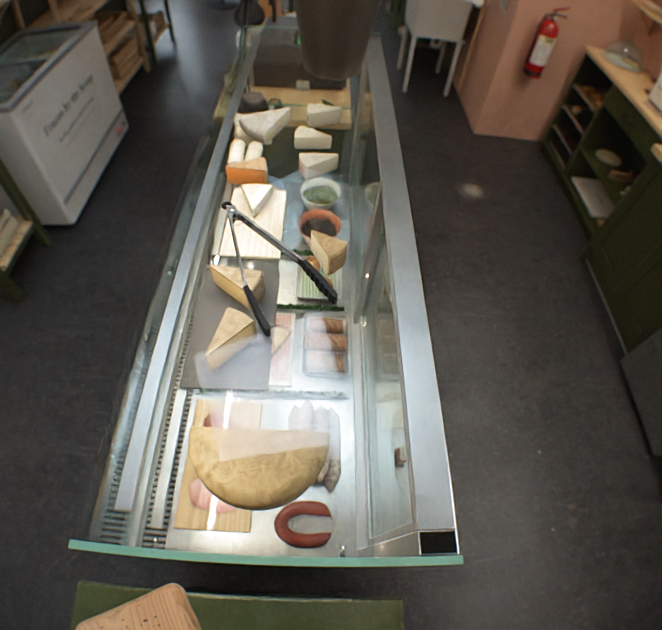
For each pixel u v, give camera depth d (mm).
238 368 856
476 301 2308
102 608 684
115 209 2561
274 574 1491
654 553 1564
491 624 1418
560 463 1798
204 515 1004
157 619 657
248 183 1202
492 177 2995
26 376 1871
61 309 2105
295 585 1474
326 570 1511
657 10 2037
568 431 1890
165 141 3012
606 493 1722
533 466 1786
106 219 2506
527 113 3150
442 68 3989
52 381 1869
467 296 2325
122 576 1437
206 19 4521
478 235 2621
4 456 1645
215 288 971
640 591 1471
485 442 1842
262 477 653
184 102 3355
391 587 1488
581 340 2199
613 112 2322
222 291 967
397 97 3596
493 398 1971
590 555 1568
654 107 2037
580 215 2784
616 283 2186
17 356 1927
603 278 2386
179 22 4451
